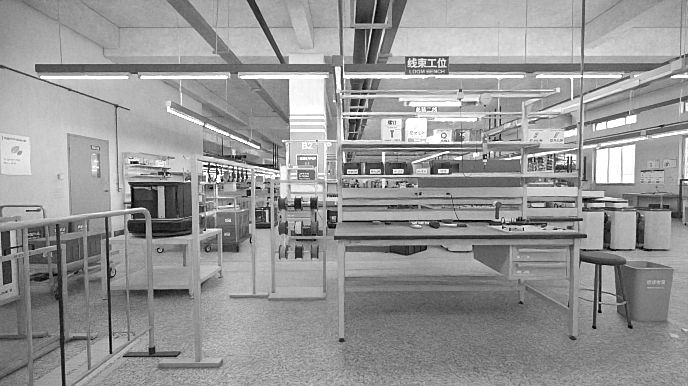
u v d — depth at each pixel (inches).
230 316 103.21
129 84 280.43
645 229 201.78
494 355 79.11
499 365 74.75
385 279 120.64
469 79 378.51
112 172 259.49
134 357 78.94
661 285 96.59
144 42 250.16
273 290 122.21
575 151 118.12
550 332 91.16
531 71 163.74
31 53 192.96
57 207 209.86
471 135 102.99
